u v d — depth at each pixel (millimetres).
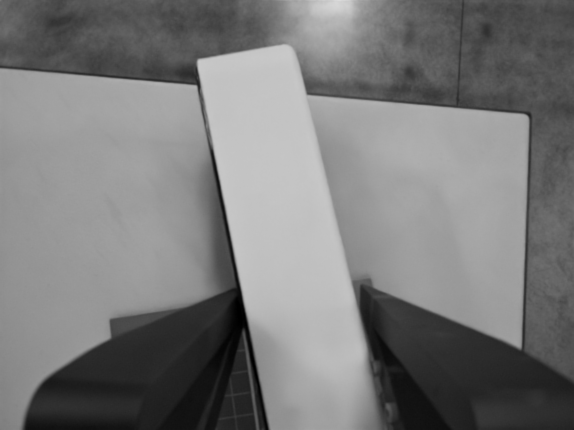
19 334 210
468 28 1171
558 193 1107
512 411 65
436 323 100
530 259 1087
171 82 226
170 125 221
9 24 1213
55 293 212
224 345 122
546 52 1156
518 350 83
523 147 214
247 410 199
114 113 223
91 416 67
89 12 1211
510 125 216
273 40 1184
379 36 1176
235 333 128
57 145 221
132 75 1183
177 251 212
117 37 1199
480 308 205
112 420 67
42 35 1206
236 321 129
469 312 205
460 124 216
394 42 1172
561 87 1142
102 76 228
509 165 213
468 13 1177
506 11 1174
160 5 1207
